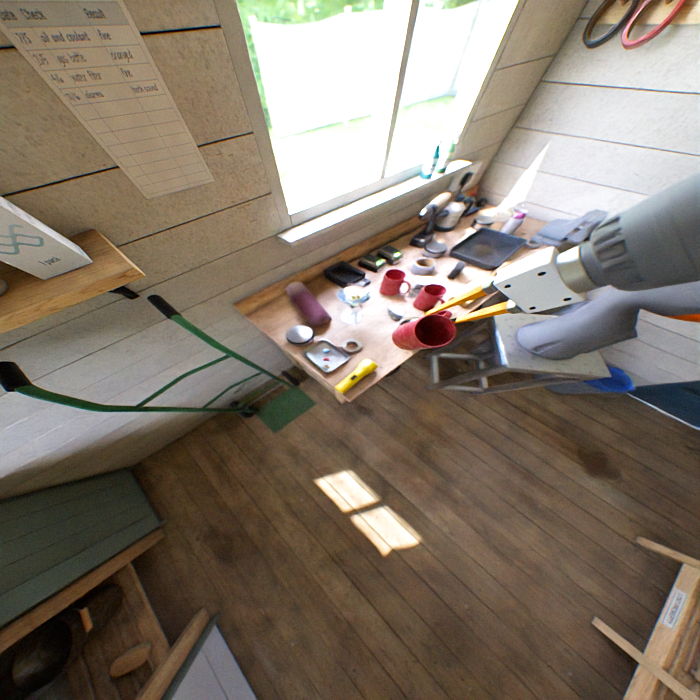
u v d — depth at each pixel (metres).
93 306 0.439
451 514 1.103
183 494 1.192
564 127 0.741
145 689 0.681
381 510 1.122
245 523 1.115
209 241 0.475
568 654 0.861
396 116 0.506
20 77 0.222
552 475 1.174
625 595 0.937
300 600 0.965
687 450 1.212
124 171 0.316
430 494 1.150
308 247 0.677
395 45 0.408
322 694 0.833
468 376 0.974
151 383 0.751
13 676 0.675
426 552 1.032
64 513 0.846
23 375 0.395
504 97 0.665
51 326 0.422
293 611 0.949
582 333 0.627
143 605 0.872
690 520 1.057
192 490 1.200
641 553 1.003
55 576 0.698
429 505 1.126
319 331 0.689
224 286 0.601
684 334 0.949
